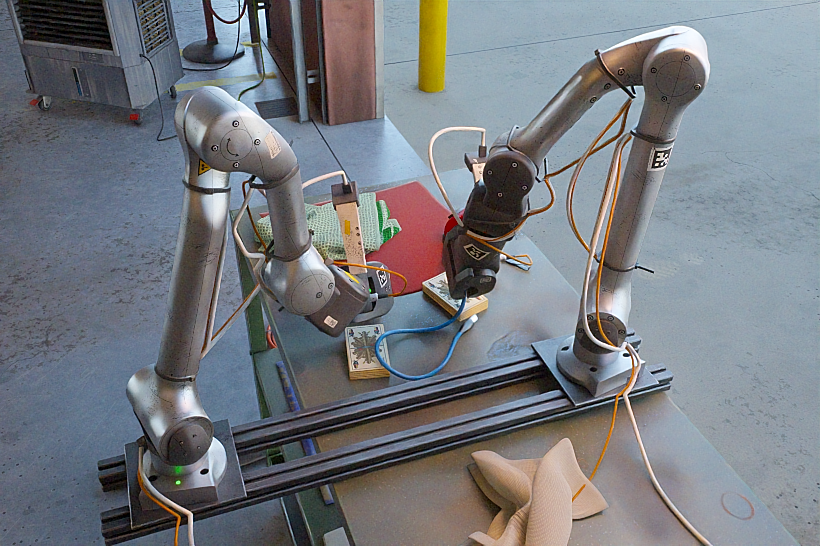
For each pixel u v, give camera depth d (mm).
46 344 2531
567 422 1113
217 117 741
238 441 1041
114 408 2315
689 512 997
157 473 961
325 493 1461
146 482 927
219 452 1000
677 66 842
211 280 849
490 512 993
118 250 2942
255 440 1049
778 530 978
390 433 1093
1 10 4947
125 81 3589
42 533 1983
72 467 2145
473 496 1011
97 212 3145
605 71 888
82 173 3385
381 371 1175
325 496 1456
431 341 1244
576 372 1120
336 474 1021
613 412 1129
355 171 3425
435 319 1287
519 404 1097
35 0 3480
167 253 2930
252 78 4189
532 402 1101
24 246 2956
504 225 1023
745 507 1004
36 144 3584
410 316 1292
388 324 1276
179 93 4032
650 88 865
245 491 971
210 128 740
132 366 2454
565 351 1151
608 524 981
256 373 1757
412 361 1208
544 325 1278
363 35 3566
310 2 3605
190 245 817
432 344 1239
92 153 3525
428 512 992
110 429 2251
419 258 1419
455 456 1063
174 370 883
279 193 847
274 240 898
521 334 1260
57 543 1960
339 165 3464
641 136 914
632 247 1005
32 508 2041
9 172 3384
